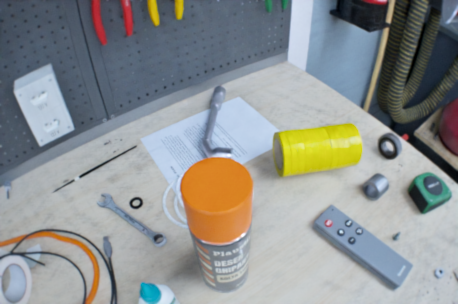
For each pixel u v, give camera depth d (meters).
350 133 0.484
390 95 1.132
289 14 0.699
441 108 1.260
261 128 0.608
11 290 0.331
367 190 0.483
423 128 1.150
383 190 0.458
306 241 0.431
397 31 1.002
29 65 0.414
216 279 0.342
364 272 0.386
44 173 0.527
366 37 1.007
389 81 1.174
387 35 1.013
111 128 0.606
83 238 0.427
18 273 0.345
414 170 0.520
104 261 0.401
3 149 0.458
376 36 1.046
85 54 0.473
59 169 0.535
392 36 1.032
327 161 0.482
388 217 0.450
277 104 0.664
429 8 1.150
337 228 0.422
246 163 0.544
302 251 0.419
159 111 0.654
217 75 0.690
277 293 0.375
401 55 1.002
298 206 0.476
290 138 0.477
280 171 0.503
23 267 0.345
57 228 0.440
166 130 0.609
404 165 0.530
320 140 0.478
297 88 0.709
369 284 0.372
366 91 1.257
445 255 0.385
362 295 0.361
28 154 0.503
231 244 0.279
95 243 0.426
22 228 0.433
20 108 0.444
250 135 0.594
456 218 0.432
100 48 0.485
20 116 0.452
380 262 0.375
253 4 0.622
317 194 0.492
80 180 0.516
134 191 0.501
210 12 0.575
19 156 0.491
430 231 0.422
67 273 0.384
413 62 1.443
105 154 0.564
